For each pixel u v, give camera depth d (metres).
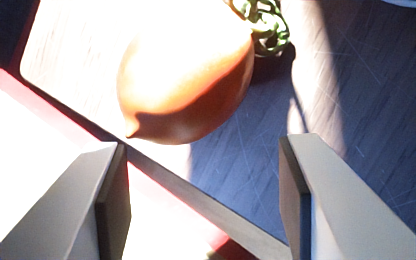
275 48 0.292
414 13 0.274
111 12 0.332
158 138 0.267
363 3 0.282
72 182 0.116
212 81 0.257
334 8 0.287
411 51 0.278
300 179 0.115
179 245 0.525
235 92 0.267
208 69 0.256
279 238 0.322
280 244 1.142
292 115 0.305
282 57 0.301
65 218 0.100
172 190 1.206
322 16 0.290
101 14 0.334
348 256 0.084
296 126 0.306
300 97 0.302
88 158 0.129
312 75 0.298
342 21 0.287
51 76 0.355
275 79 0.305
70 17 0.342
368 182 0.298
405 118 0.285
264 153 0.315
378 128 0.291
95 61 0.342
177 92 0.255
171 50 0.255
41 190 0.569
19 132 0.565
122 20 0.330
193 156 0.331
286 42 0.295
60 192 0.111
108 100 0.344
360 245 0.087
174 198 0.574
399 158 0.290
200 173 0.332
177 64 0.254
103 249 0.112
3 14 1.272
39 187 0.569
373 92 0.288
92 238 0.107
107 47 0.337
